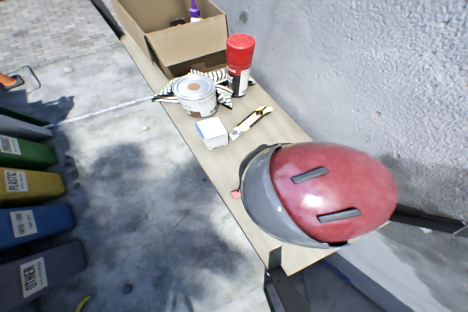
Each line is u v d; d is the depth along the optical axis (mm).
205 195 1585
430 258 370
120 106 1979
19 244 1122
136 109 1965
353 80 288
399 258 464
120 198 1570
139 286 1311
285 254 356
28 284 980
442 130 225
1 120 1407
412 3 184
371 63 250
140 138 1817
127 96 2039
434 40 186
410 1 184
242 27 466
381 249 515
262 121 486
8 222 1067
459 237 288
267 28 388
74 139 1807
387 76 242
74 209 1530
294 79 409
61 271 1168
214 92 399
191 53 445
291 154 250
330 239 211
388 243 467
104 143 1791
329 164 217
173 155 1742
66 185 1614
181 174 1663
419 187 298
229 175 423
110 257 1385
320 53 311
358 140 352
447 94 201
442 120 219
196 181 1637
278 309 1040
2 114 1514
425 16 181
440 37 181
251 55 356
